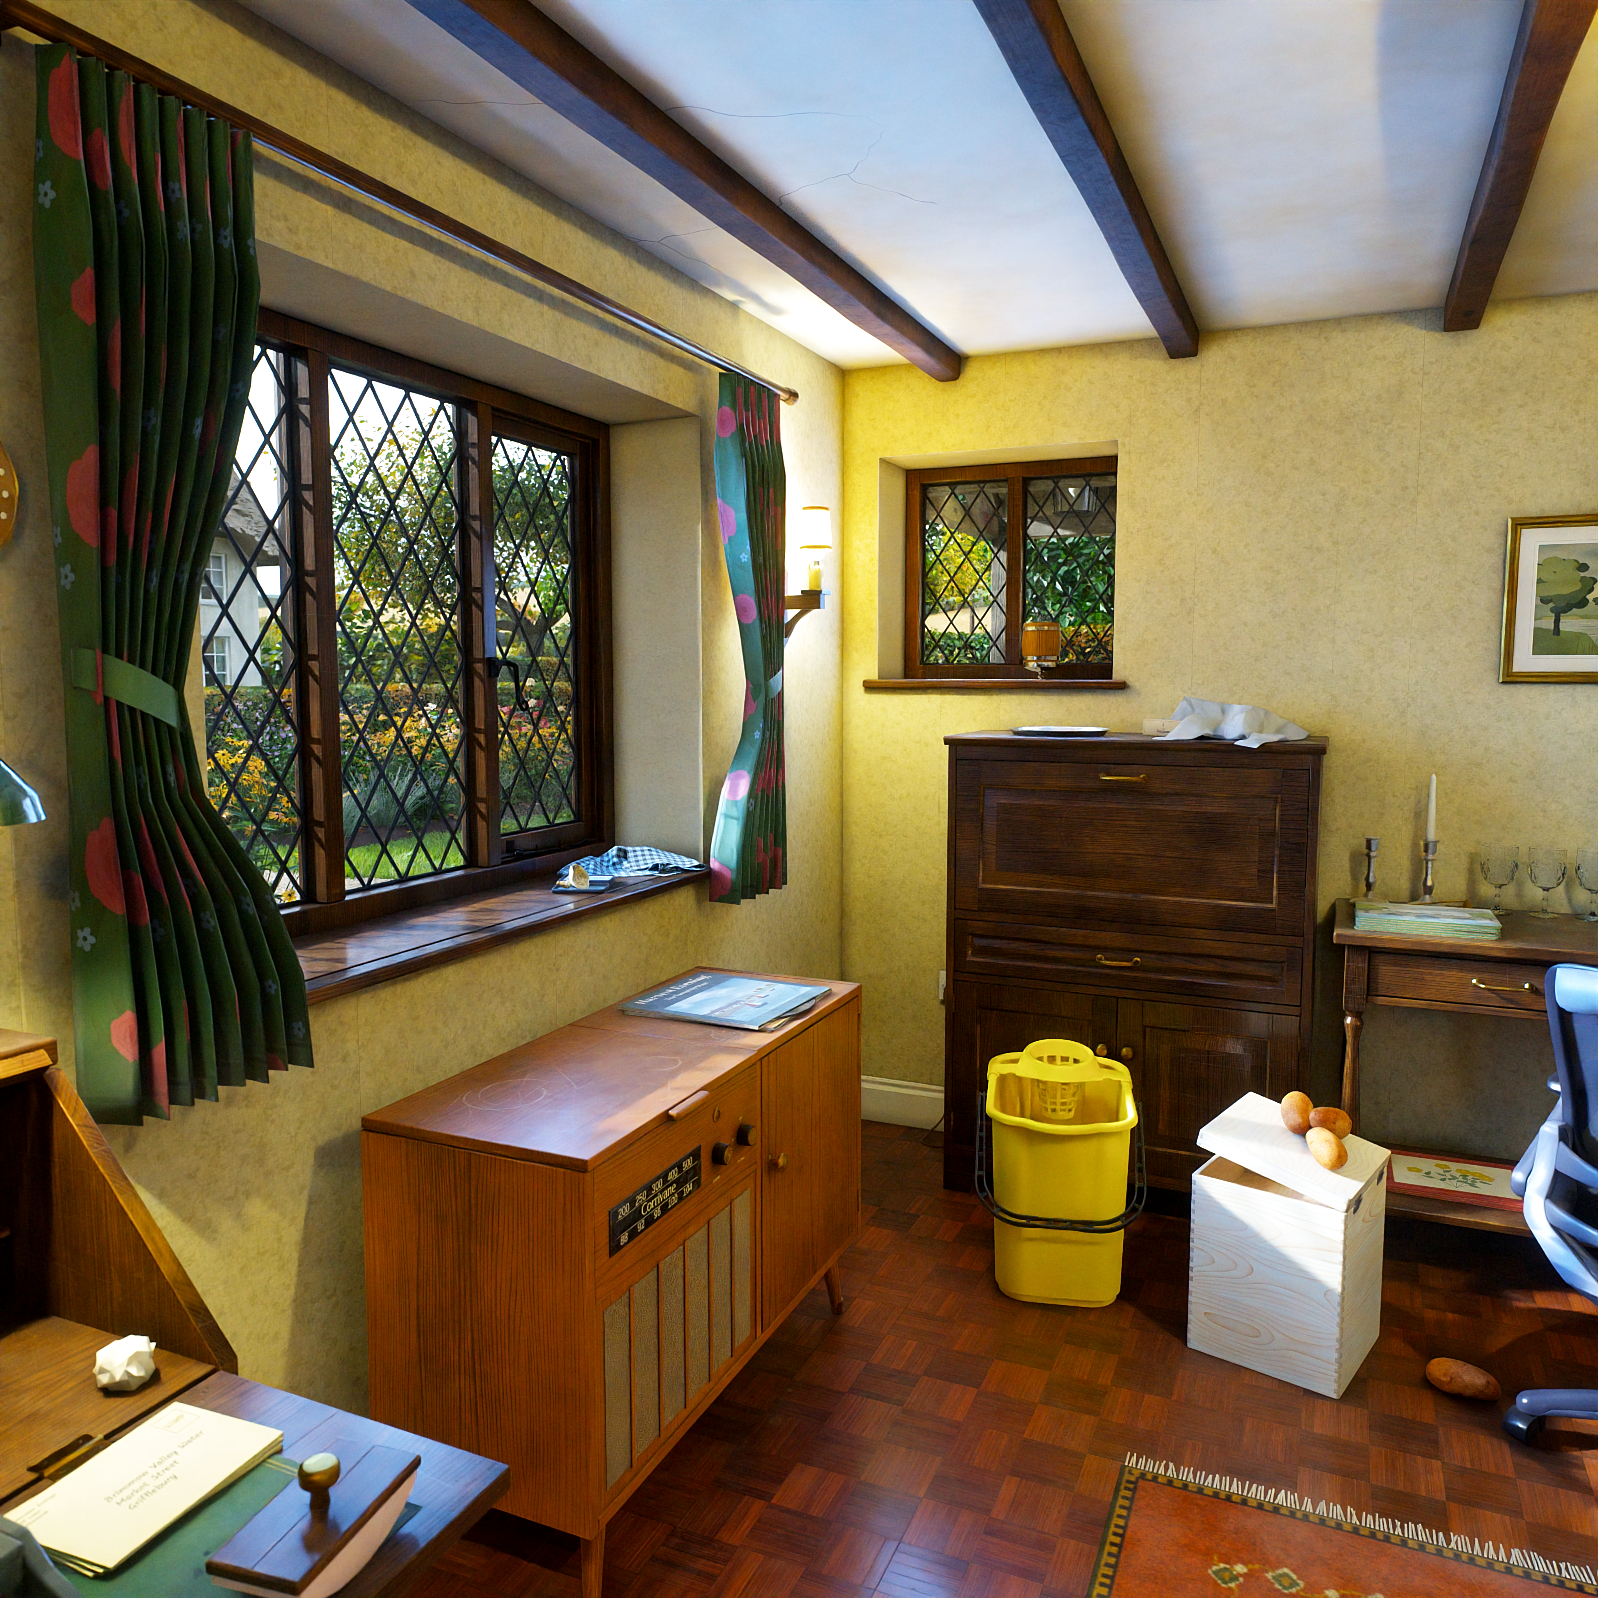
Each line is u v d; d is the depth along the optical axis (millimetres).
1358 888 3213
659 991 2512
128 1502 910
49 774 1458
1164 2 1655
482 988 2215
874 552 3670
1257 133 2056
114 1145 1555
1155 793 3006
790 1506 2046
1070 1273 2678
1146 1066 3072
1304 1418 2289
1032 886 3150
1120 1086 2925
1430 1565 1904
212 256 1504
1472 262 2510
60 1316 1187
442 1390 1815
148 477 1446
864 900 3778
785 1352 2510
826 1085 2469
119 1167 1159
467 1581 1876
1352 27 1719
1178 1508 2034
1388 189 2292
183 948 1525
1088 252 2636
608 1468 1767
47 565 1446
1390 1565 1904
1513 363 2976
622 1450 1800
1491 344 2991
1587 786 2988
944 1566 1908
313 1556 815
